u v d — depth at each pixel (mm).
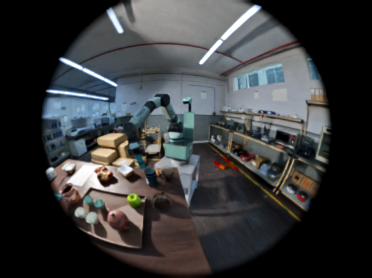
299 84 640
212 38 1167
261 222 471
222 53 1599
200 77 3066
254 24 467
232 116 3130
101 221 155
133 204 296
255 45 969
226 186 1302
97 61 1197
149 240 163
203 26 854
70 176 283
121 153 1595
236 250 264
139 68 2451
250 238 338
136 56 1698
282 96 1130
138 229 199
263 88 1615
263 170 1210
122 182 477
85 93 2989
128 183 485
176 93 3038
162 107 684
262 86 1629
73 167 360
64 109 1101
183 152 872
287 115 1087
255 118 2071
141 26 726
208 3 343
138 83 2650
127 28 661
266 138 1247
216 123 3378
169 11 513
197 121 3424
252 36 760
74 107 1577
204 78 3105
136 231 186
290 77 789
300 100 716
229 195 1090
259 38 724
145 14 485
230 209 830
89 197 226
